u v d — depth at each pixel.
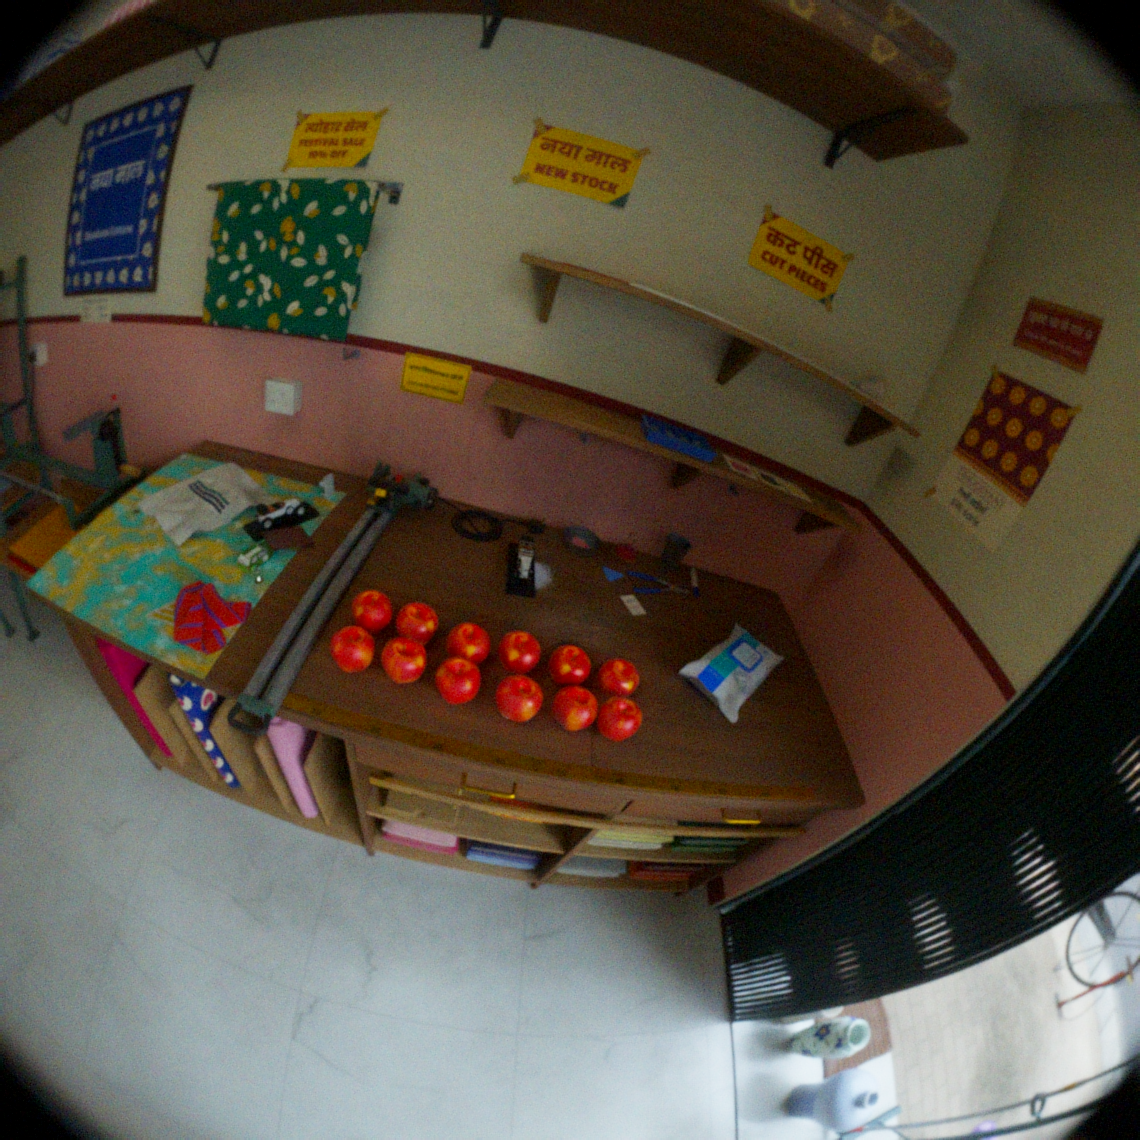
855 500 1.170
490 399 0.888
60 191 0.437
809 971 0.782
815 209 0.721
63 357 0.825
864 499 1.166
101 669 0.739
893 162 0.596
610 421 0.981
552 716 0.763
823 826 0.970
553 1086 0.699
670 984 1.028
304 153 0.640
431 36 0.484
